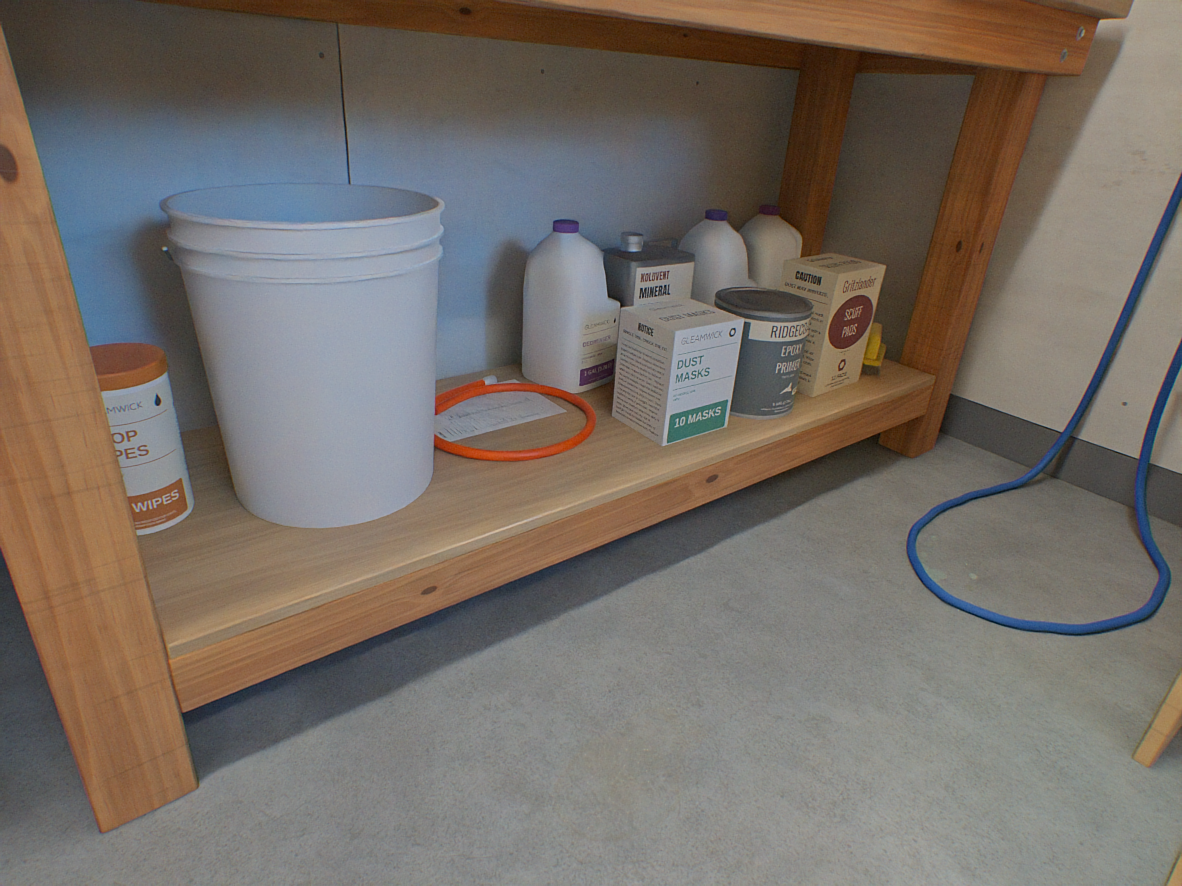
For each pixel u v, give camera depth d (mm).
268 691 889
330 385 785
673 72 1478
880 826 767
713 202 1692
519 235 1402
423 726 854
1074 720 919
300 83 1069
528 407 1228
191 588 756
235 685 741
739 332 1126
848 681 957
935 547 1262
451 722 861
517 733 852
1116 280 1367
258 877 685
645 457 1085
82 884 674
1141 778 846
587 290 1217
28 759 788
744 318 1172
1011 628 1074
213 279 733
